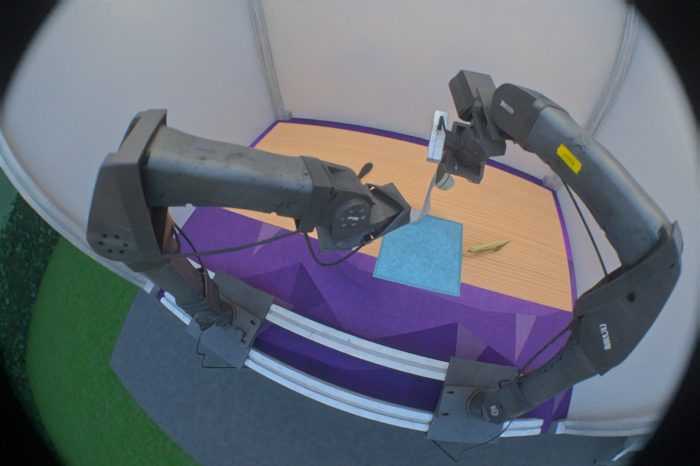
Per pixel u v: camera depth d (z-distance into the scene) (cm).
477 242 56.9
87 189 28.2
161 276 20.9
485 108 21.2
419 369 37.9
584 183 10.8
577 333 11.1
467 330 44.6
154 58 32.1
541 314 43.5
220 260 57.6
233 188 16.4
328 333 43.0
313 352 44.4
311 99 86.5
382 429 91.6
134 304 131.6
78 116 19.1
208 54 48.1
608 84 23.8
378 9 46.5
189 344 118.5
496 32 38.0
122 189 9.7
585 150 9.9
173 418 85.9
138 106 35.2
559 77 36.9
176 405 92.2
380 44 57.5
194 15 34.2
